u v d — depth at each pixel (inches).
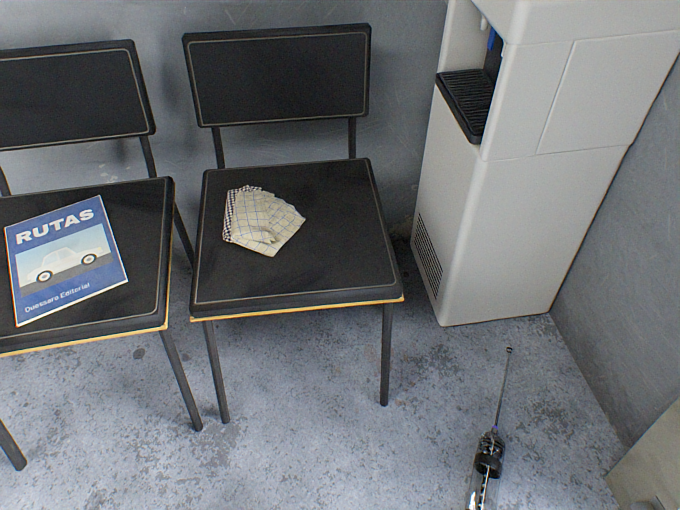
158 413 52.66
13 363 56.88
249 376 55.25
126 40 42.41
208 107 46.39
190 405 48.50
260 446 50.26
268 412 52.54
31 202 47.95
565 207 47.35
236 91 45.77
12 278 41.64
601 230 49.07
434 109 51.40
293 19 45.72
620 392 49.36
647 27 35.81
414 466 48.85
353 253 43.07
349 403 53.08
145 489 47.87
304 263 42.39
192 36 42.85
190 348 57.68
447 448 49.95
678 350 41.76
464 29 46.50
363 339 58.13
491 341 57.85
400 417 52.04
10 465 49.85
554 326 59.13
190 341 58.28
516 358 56.40
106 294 40.58
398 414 52.25
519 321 59.62
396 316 60.18
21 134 44.84
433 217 55.50
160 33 44.77
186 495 47.44
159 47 45.59
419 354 56.80
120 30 44.09
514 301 56.70
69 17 42.76
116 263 42.52
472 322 58.43
